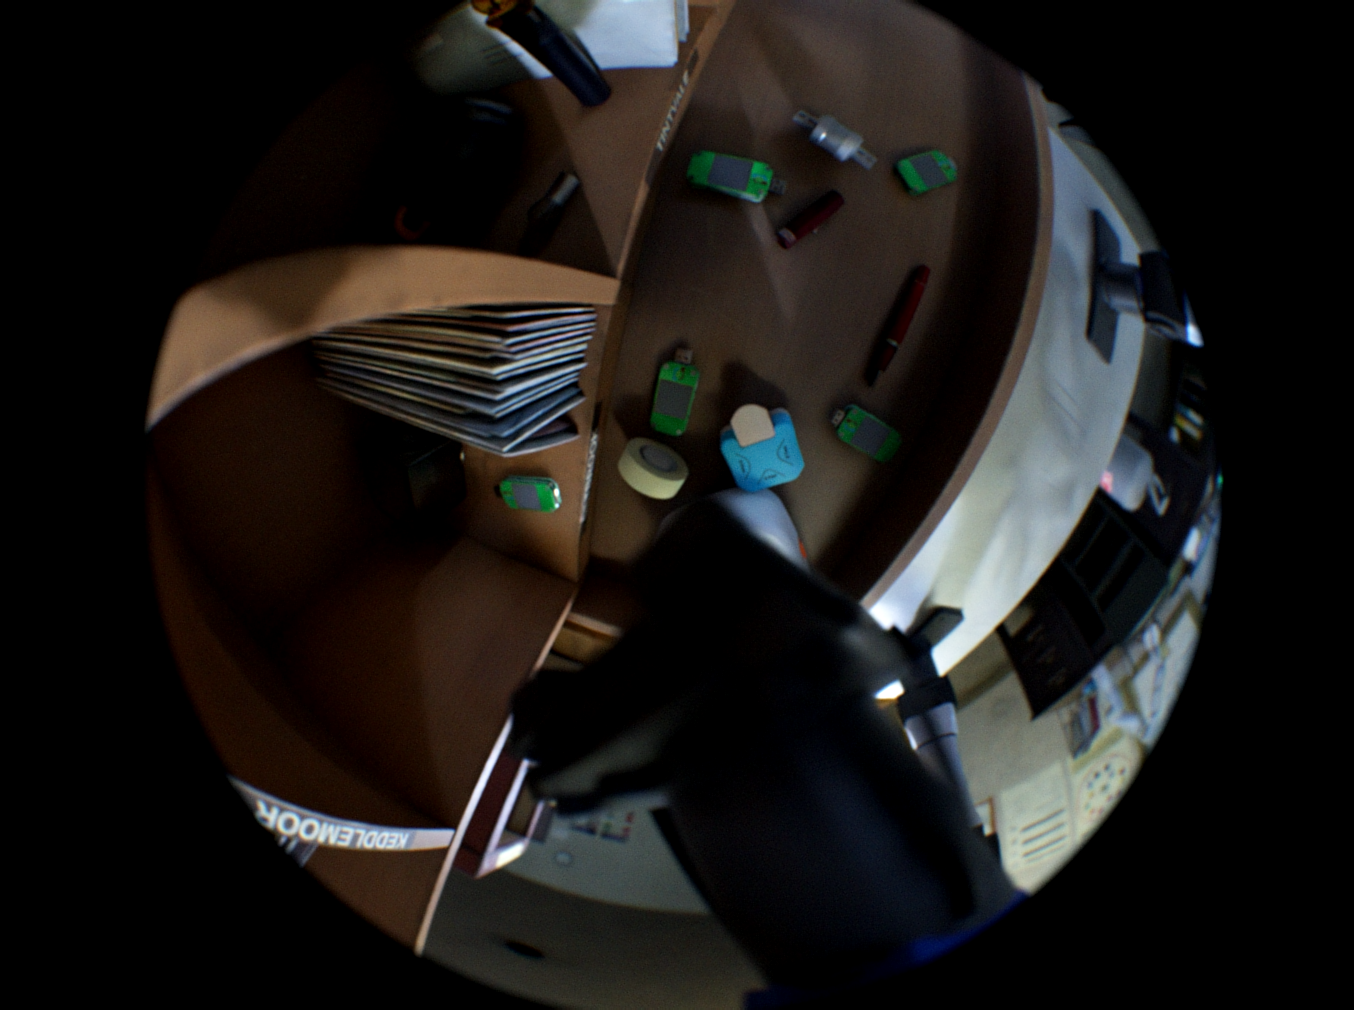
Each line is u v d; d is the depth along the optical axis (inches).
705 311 8.69
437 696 7.17
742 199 6.76
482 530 12.80
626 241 6.66
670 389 9.64
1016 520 9.94
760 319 8.54
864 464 10.17
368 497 10.23
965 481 7.21
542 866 104.34
